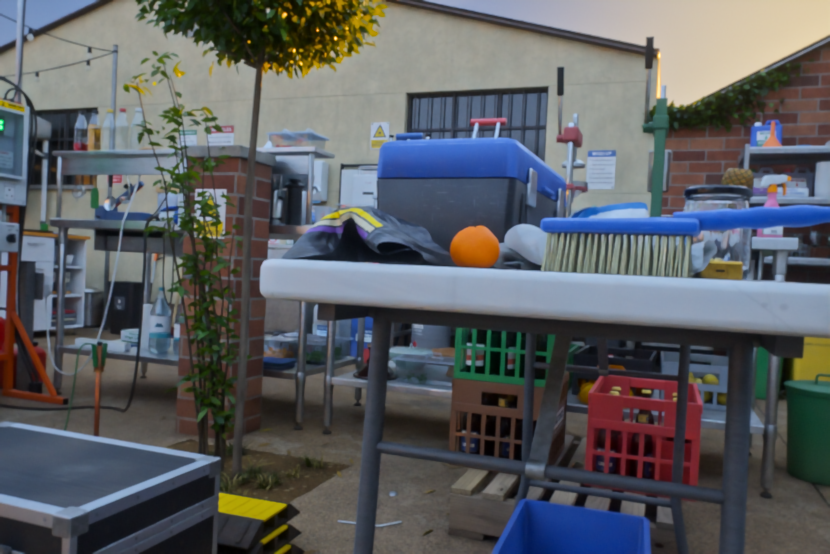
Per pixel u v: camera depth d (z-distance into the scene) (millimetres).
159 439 2706
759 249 2333
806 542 1945
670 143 4986
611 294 621
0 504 1052
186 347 2807
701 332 732
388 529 1893
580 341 5200
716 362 2932
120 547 1101
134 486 1152
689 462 1943
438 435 2994
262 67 2236
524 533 1654
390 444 848
